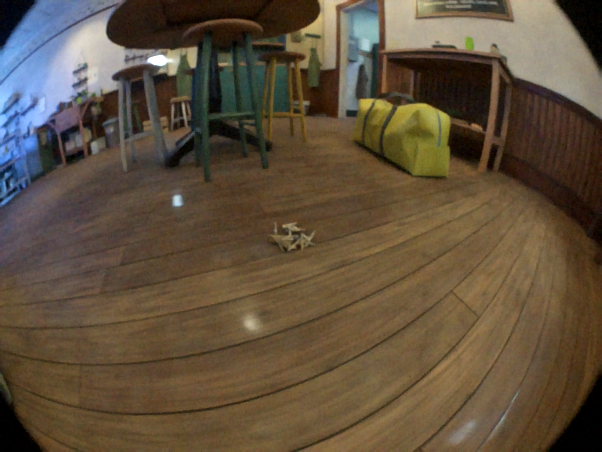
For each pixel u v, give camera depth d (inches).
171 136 82.48
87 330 8.62
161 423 5.52
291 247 17.13
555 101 19.17
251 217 21.71
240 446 5.44
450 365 8.11
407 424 5.89
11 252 11.56
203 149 28.07
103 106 82.86
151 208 23.51
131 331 9.74
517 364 6.13
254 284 14.20
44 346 5.53
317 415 7.02
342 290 13.80
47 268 12.06
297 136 62.87
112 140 87.25
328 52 119.12
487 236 18.68
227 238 18.61
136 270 14.39
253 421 6.66
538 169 34.55
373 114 43.90
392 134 35.81
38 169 61.09
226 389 7.96
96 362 7.01
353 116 161.44
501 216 23.00
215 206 23.78
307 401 7.67
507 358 6.91
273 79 44.84
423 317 11.36
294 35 108.84
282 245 17.79
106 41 59.32
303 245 17.29
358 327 11.28
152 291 12.82
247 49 24.48
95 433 3.02
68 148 70.36
